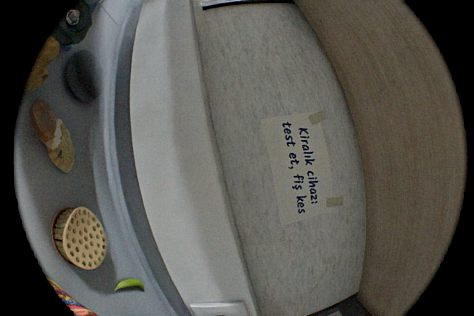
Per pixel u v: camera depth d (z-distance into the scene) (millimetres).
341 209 258
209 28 270
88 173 181
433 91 71
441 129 73
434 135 85
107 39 216
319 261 255
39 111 68
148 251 241
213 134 229
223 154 261
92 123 202
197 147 195
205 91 235
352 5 124
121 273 178
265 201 259
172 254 190
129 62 253
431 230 85
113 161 246
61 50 97
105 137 237
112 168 247
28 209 55
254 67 266
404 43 83
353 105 233
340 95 266
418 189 118
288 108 264
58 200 109
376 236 207
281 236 257
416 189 121
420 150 111
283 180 259
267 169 260
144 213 243
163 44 200
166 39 201
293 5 274
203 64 266
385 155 181
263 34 269
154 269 239
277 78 266
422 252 91
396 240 153
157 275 239
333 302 250
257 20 271
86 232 121
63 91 126
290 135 261
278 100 264
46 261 54
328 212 258
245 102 264
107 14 186
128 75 252
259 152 261
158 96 197
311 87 266
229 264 190
